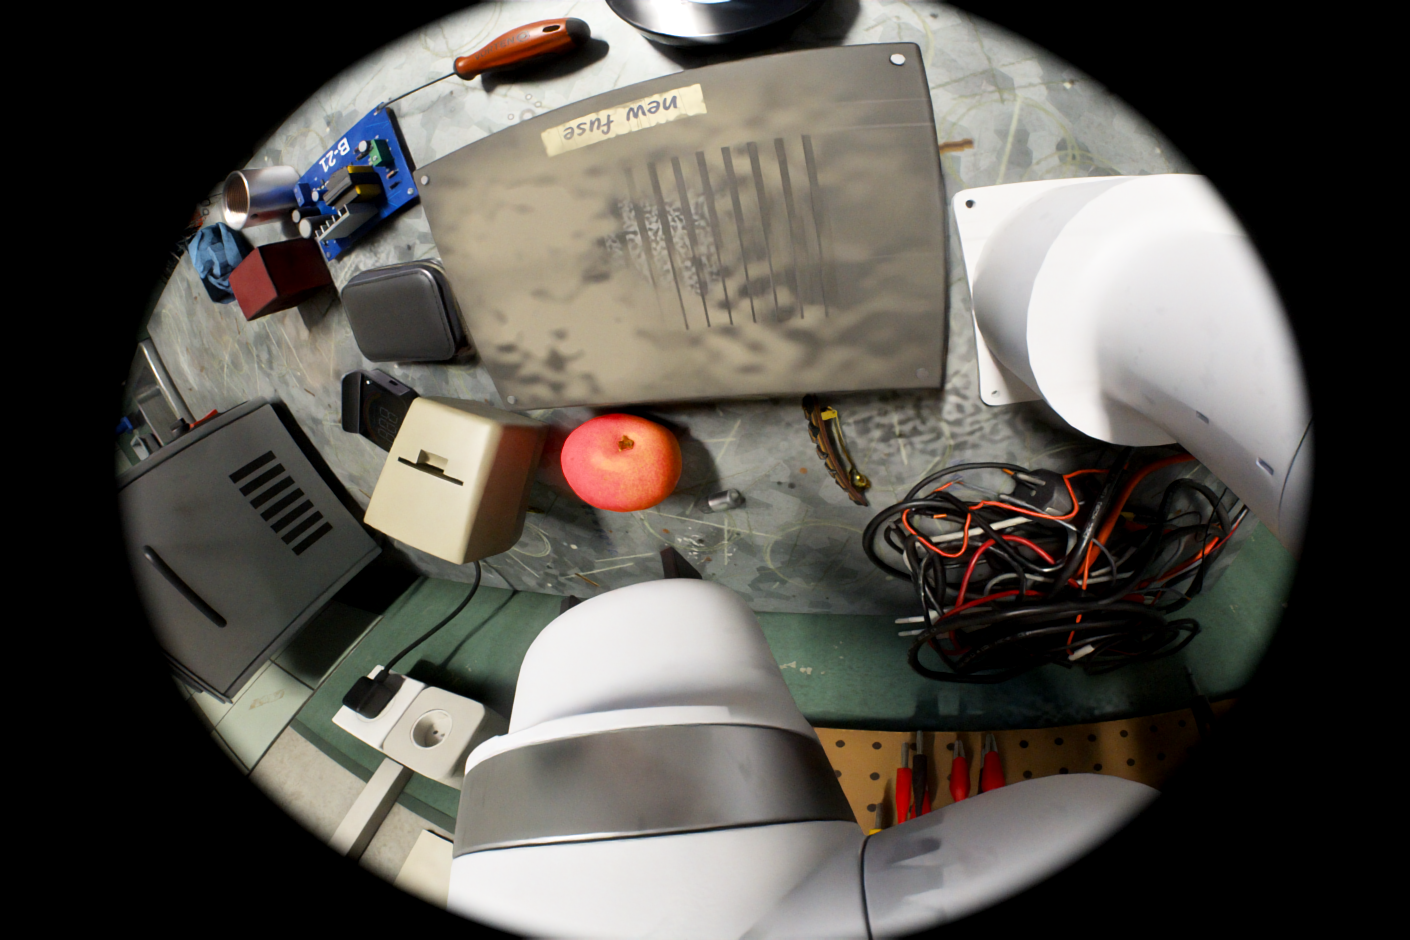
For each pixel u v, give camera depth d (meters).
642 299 0.163
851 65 0.094
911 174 0.114
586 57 0.145
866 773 0.226
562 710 0.077
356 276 0.235
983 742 0.222
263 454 0.353
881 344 0.155
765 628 0.377
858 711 0.283
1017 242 0.133
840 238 0.134
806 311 0.153
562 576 0.437
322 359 0.320
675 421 0.278
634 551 0.377
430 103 0.167
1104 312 0.107
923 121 0.101
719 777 0.053
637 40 0.137
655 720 0.061
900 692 0.289
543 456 0.327
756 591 0.374
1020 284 0.128
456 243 0.161
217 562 0.291
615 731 0.059
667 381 0.187
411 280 0.221
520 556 0.433
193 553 0.268
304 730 0.308
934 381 0.158
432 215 0.156
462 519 0.239
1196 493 0.211
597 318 0.172
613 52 0.142
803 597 0.366
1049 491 0.207
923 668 0.241
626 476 0.225
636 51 0.141
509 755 0.057
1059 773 0.183
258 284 0.217
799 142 0.115
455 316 0.241
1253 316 0.051
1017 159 0.140
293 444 0.388
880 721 0.271
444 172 0.141
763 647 0.097
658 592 0.106
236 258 0.238
